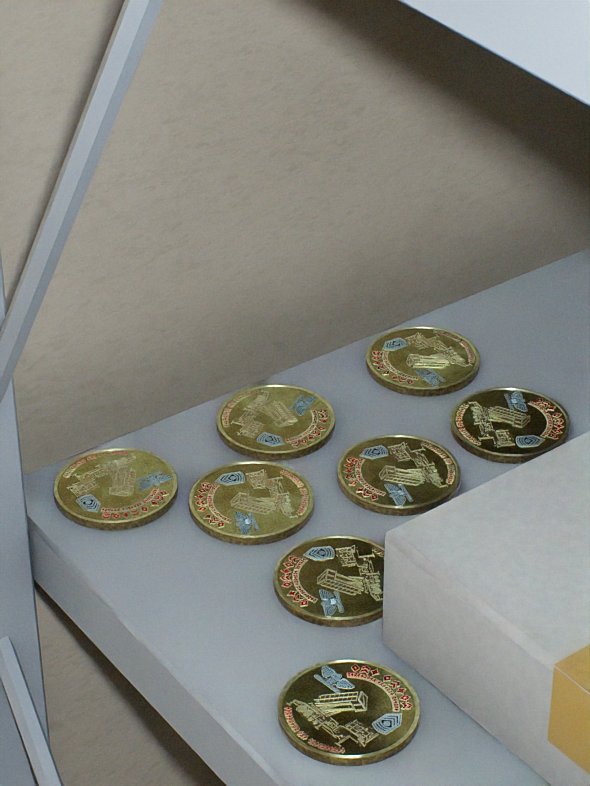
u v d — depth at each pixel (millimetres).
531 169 981
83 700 972
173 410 915
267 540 806
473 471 846
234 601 779
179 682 746
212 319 903
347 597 775
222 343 914
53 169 812
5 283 825
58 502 823
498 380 900
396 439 858
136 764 1018
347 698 730
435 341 919
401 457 848
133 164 834
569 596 697
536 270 976
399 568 727
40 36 778
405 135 919
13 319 698
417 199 944
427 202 949
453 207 961
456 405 878
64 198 631
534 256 1013
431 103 919
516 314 944
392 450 852
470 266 988
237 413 874
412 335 923
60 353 860
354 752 708
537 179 987
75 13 782
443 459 847
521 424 866
